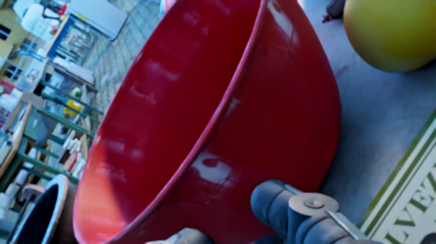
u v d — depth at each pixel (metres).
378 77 0.388
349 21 0.326
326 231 0.168
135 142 0.501
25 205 0.586
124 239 0.299
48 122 4.333
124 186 0.465
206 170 0.268
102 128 0.493
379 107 0.369
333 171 0.377
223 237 0.324
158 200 0.264
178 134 0.516
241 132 0.269
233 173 0.278
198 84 0.517
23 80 4.903
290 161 0.304
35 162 2.829
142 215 0.271
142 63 0.510
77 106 5.205
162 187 0.480
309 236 0.172
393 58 0.317
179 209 0.279
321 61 0.330
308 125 0.308
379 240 0.241
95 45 9.253
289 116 0.291
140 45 5.293
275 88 0.279
